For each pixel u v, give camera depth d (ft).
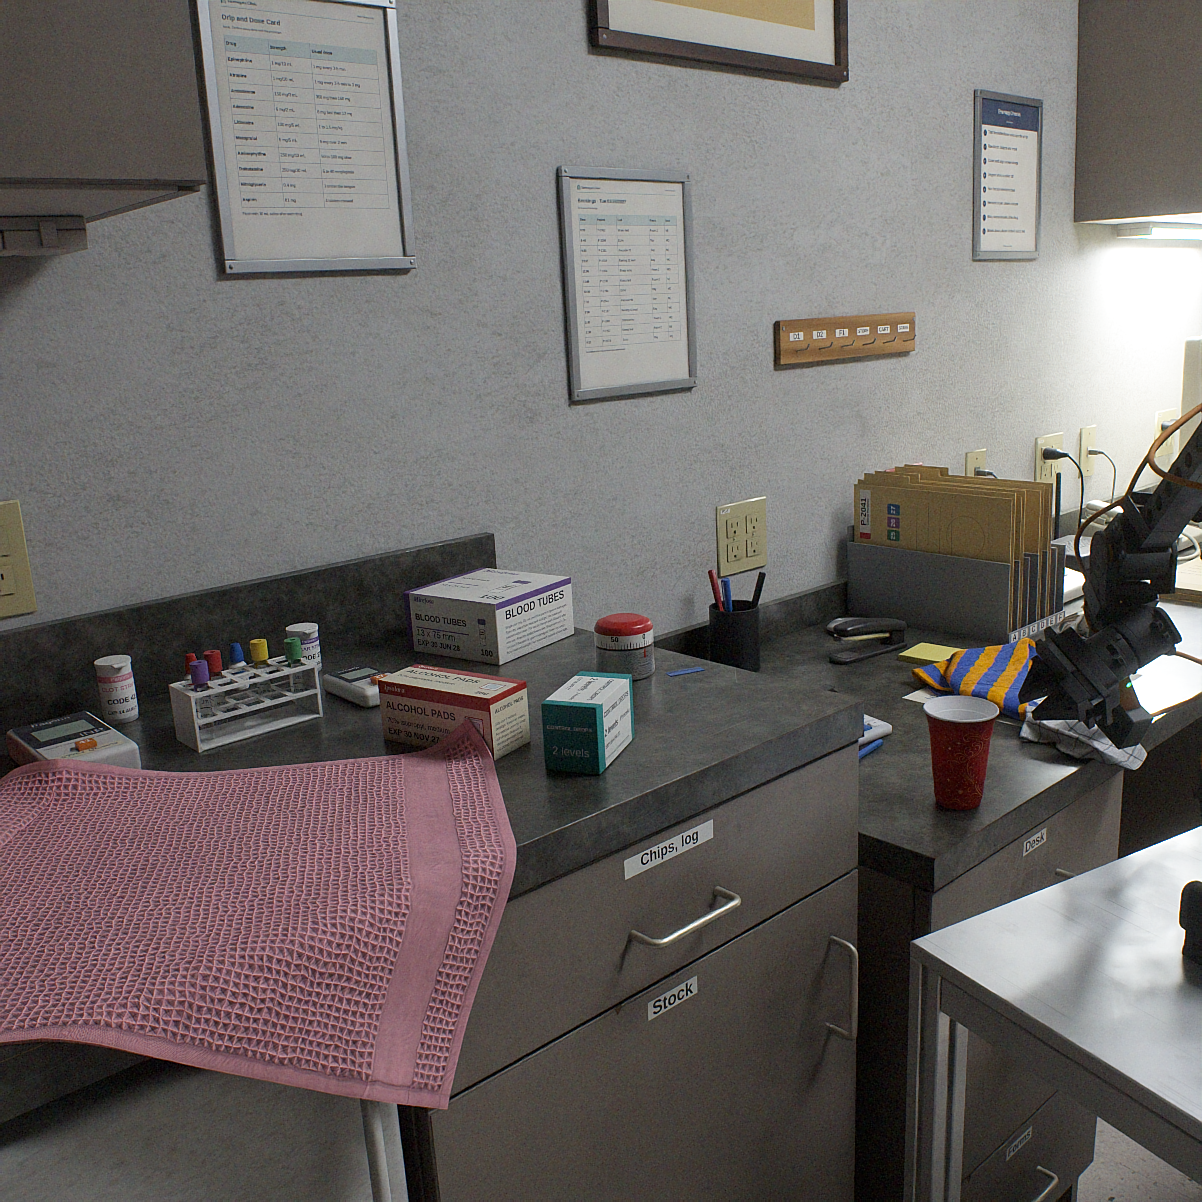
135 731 3.750
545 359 5.137
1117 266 8.587
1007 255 7.478
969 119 7.037
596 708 3.163
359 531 4.641
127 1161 2.278
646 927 3.186
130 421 3.975
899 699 5.335
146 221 3.908
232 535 4.285
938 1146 3.591
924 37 6.624
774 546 6.375
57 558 3.878
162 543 4.113
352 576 4.575
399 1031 2.550
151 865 2.780
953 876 3.925
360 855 2.783
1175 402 9.615
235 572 4.315
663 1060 3.320
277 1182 2.523
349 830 2.920
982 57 7.040
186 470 4.133
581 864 2.964
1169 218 7.952
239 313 4.177
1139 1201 5.438
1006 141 7.316
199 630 4.185
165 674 4.123
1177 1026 3.036
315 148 4.257
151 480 4.054
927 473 6.614
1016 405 7.880
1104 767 4.619
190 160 3.012
